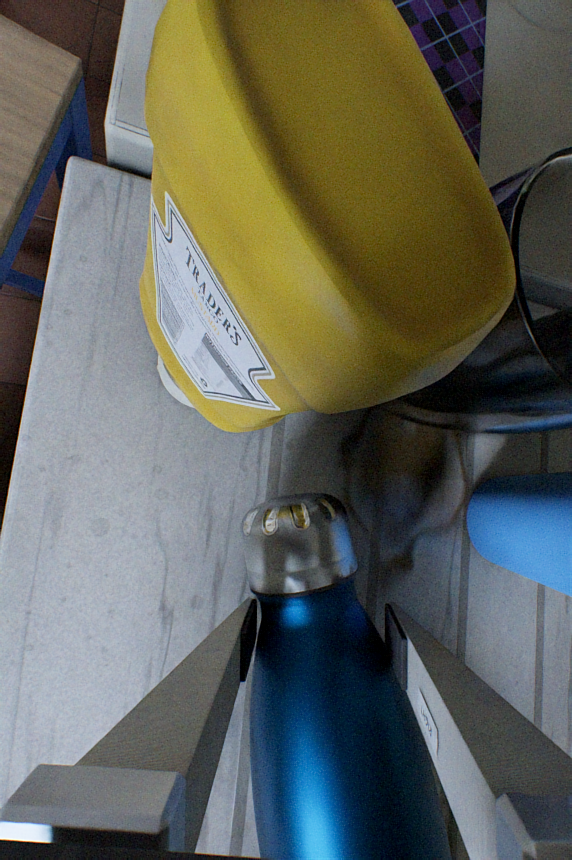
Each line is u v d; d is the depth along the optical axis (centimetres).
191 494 19.0
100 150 103.9
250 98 5.4
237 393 11.5
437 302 6.3
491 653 24.1
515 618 24.9
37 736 16.2
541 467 26.6
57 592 16.8
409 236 6.2
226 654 12.9
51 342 17.5
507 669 24.4
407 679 14.4
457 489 24.2
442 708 10.7
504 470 25.5
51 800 7.1
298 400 8.8
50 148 35.1
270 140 5.5
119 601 17.6
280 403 9.7
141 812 6.9
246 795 18.7
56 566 16.9
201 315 10.0
